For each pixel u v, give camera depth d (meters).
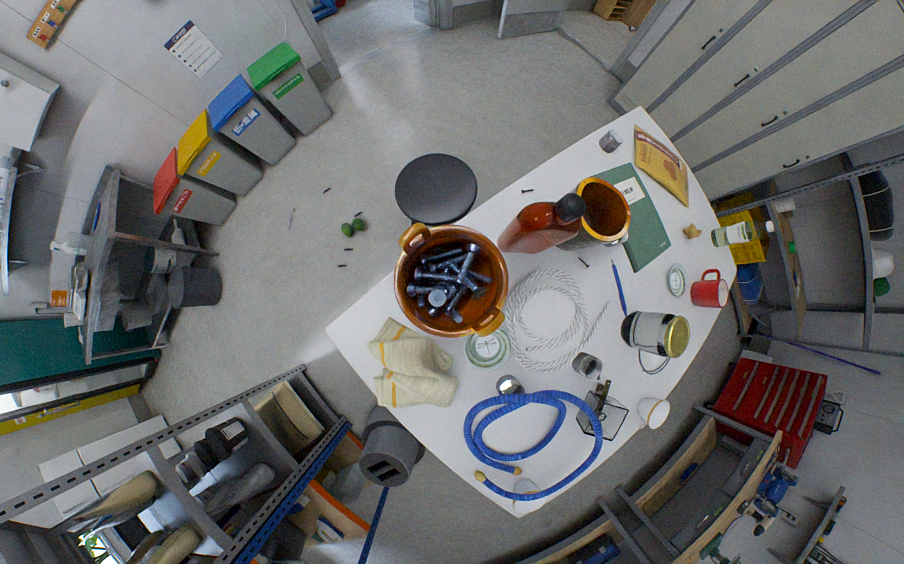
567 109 1.208
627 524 0.935
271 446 0.590
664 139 0.435
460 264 0.362
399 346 0.373
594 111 1.211
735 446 0.691
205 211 0.951
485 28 1.254
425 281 0.338
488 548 1.068
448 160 0.711
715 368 1.128
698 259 0.419
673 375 0.406
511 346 0.387
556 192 0.423
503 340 0.400
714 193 0.883
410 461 0.786
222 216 1.119
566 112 1.207
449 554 1.064
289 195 1.178
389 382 0.383
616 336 0.411
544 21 1.116
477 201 1.174
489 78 1.217
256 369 1.132
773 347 0.842
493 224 0.420
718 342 1.138
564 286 0.415
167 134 0.542
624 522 0.973
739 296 1.053
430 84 1.213
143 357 0.890
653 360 0.408
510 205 0.422
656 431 1.112
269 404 0.902
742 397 0.762
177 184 0.638
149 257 0.737
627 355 0.409
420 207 0.705
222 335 1.139
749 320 1.043
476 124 1.196
